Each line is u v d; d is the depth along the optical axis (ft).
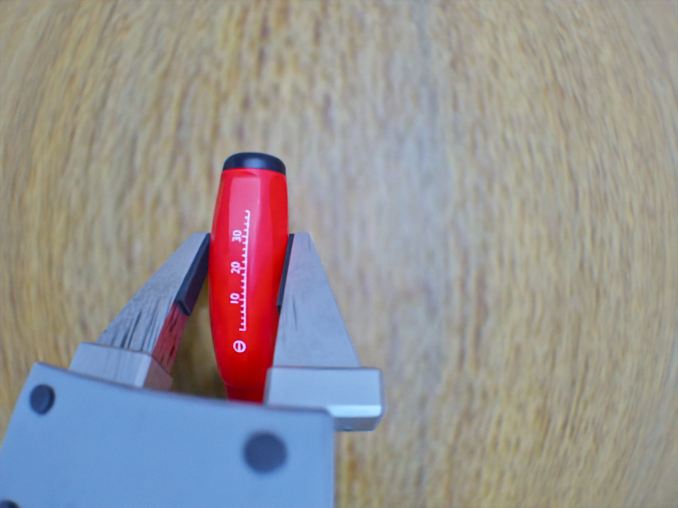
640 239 0.460
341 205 0.411
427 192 0.421
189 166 0.396
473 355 0.423
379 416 0.202
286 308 0.273
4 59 0.355
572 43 0.459
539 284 0.434
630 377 0.455
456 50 0.432
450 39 0.432
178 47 0.396
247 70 0.405
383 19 0.423
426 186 0.421
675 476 0.492
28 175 0.369
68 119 0.378
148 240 0.389
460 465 0.419
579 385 0.440
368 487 0.406
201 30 0.399
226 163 0.323
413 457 0.413
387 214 0.416
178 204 0.394
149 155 0.391
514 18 0.447
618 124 0.463
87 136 0.381
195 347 0.392
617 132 0.461
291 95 0.409
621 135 0.462
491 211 0.429
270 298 0.325
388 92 0.420
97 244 0.382
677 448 0.486
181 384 0.389
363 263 0.412
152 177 0.391
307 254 0.329
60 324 0.372
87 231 0.380
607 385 0.448
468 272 0.424
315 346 0.244
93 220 0.381
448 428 0.418
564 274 0.439
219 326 0.316
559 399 0.436
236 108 0.402
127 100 0.388
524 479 0.429
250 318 0.313
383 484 0.408
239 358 0.317
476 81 0.433
